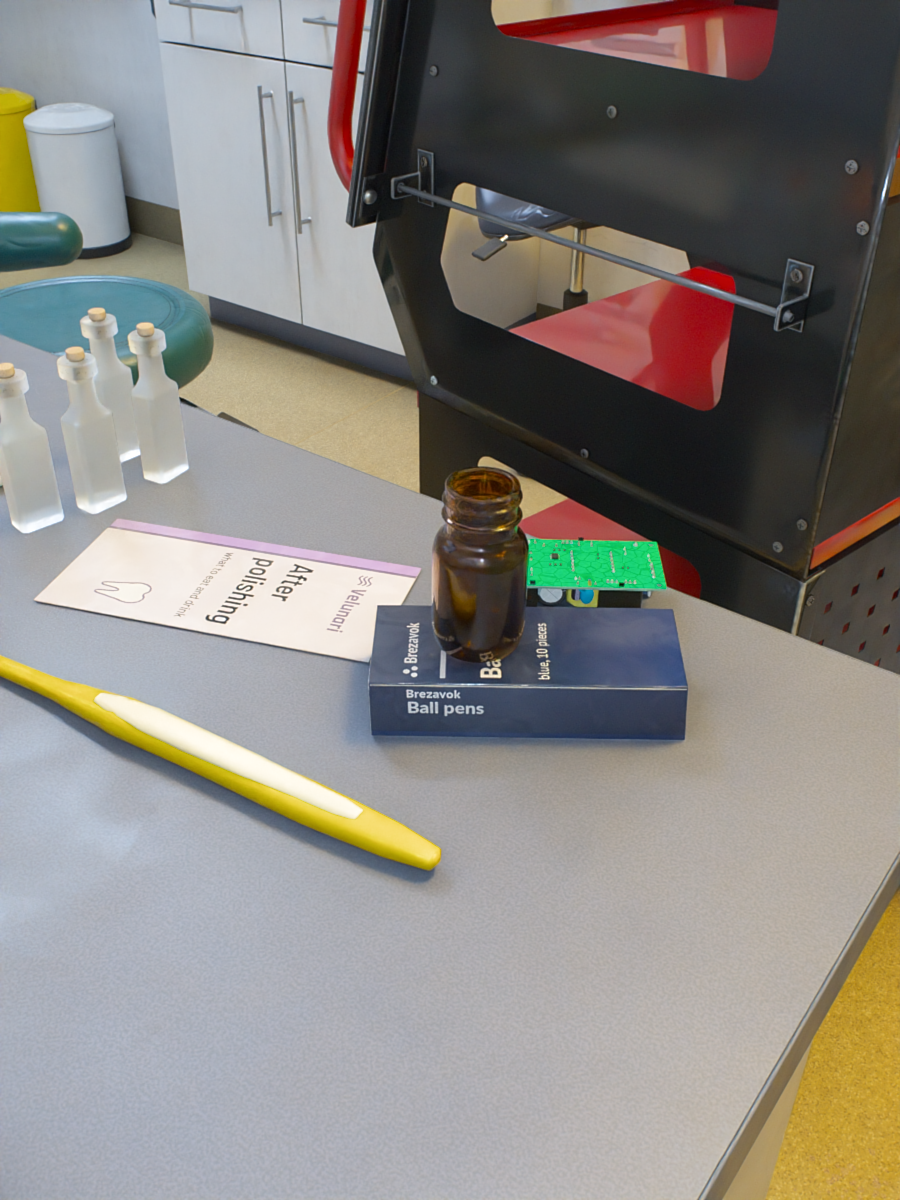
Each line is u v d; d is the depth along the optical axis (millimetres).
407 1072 439
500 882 516
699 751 588
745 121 773
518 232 2235
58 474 824
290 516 777
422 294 1099
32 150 3357
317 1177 406
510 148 944
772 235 790
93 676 635
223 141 2703
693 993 469
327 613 682
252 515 778
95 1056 444
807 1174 1180
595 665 590
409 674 582
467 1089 433
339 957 482
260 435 876
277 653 653
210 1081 436
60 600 692
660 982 473
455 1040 450
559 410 1015
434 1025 456
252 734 597
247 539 753
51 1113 425
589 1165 410
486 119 952
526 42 890
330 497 799
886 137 705
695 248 842
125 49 3366
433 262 1069
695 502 933
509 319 2819
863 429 833
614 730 592
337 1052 446
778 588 901
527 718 588
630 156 855
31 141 3340
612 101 849
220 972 476
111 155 3406
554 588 665
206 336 1560
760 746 591
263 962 480
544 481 1065
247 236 2796
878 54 690
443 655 595
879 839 539
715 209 817
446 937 491
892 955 1404
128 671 639
